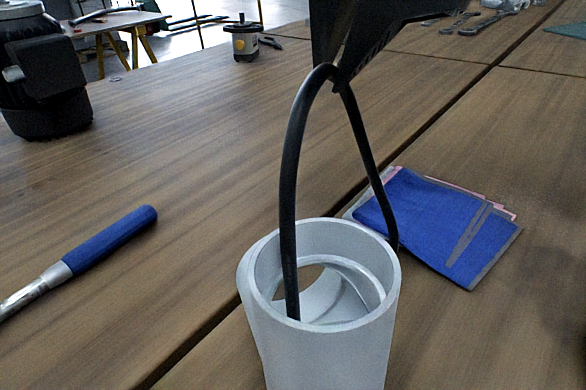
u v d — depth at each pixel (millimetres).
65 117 631
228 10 6751
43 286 349
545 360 285
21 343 315
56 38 554
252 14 6312
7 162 582
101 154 591
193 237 418
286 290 184
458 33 1130
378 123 642
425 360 289
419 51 998
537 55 924
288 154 149
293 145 149
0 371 295
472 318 318
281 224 161
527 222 416
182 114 711
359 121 223
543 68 842
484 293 339
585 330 305
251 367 290
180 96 792
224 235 419
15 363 300
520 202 446
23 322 333
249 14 6324
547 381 272
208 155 574
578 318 314
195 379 284
